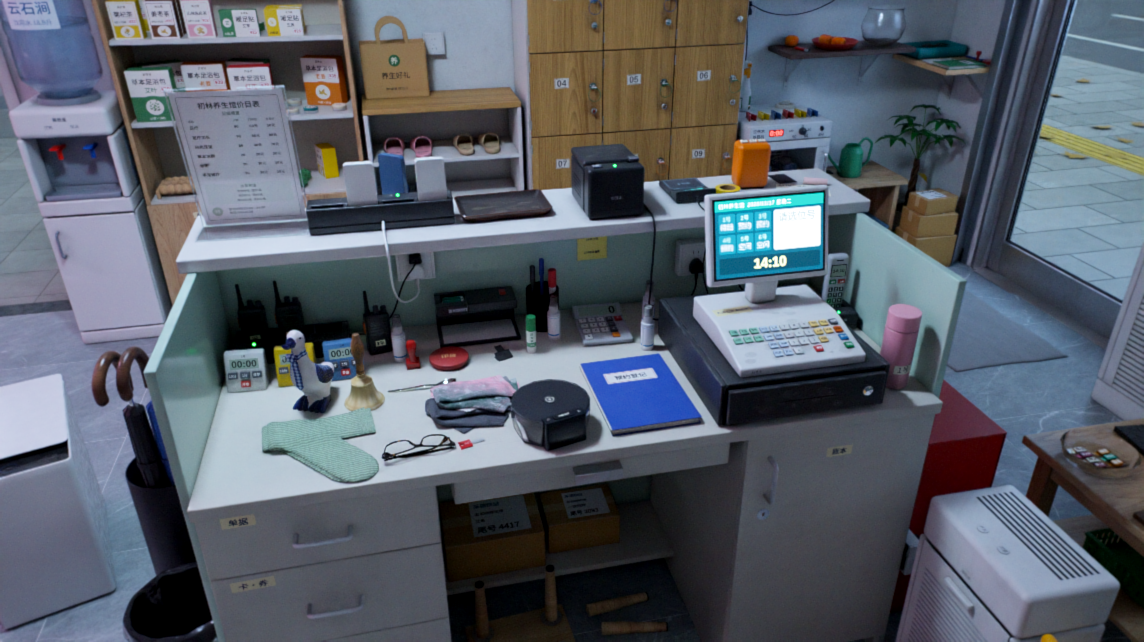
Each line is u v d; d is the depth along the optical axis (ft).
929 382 5.803
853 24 13.123
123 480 8.903
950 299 5.485
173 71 10.852
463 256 6.498
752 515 5.830
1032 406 10.083
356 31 11.538
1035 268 12.611
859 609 6.555
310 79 11.312
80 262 10.968
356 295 6.446
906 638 6.395
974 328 11.798
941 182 14.178
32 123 10.124
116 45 10.387
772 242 5.711
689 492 6.855
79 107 10.218
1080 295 11.852
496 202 6.400
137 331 11.555
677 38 11.381
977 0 12.935
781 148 12.296
